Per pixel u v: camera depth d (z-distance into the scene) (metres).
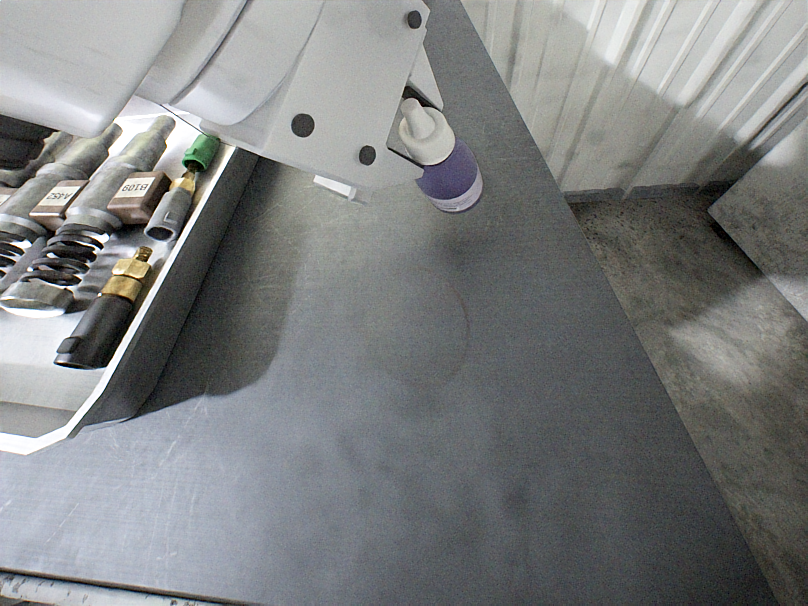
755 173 0.894
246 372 0.181
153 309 0.174
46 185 0.284
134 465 0.160
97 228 0.246
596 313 0.171
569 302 0.177
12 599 0.275
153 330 0.179
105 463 0.162
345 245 0.228
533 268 0.193
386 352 0.175
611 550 0.117
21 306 0.201
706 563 0.111
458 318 0.181
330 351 0.181
